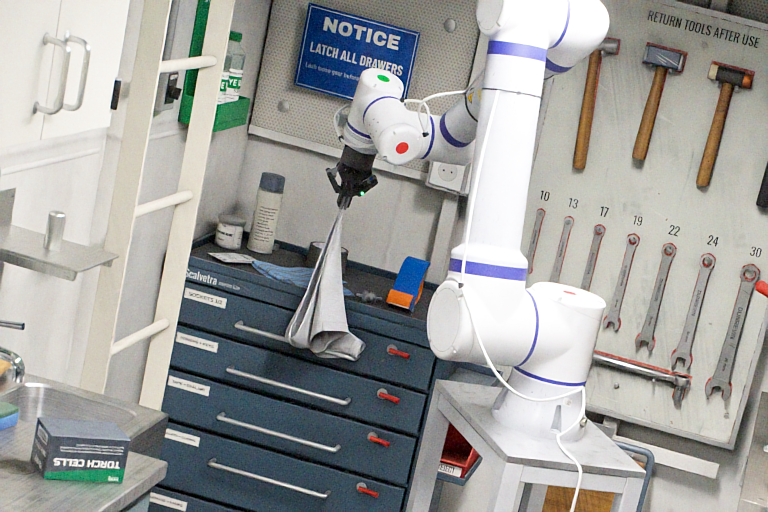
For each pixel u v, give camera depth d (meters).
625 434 5.032
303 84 4.876
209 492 4.693
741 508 3.813
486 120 3.689
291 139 4.956
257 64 4.917
